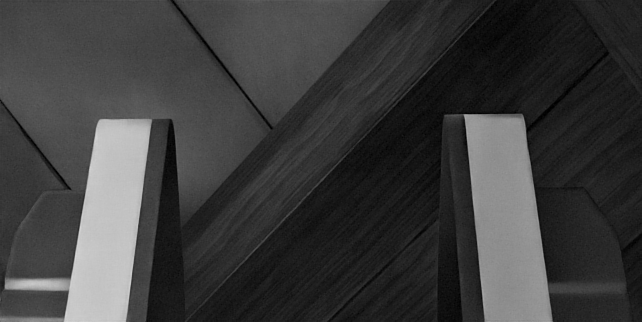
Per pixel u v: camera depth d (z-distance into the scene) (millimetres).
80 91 1406
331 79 1263
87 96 1405
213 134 1373
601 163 1450
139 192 132
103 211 131
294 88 1331
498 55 1450
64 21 1388
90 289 124
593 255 126
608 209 1462
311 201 1570
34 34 1403
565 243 127
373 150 1527
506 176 127
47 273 132
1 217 1484
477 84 1467
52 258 134
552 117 1452
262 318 1636
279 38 1320
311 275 1598
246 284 1629
